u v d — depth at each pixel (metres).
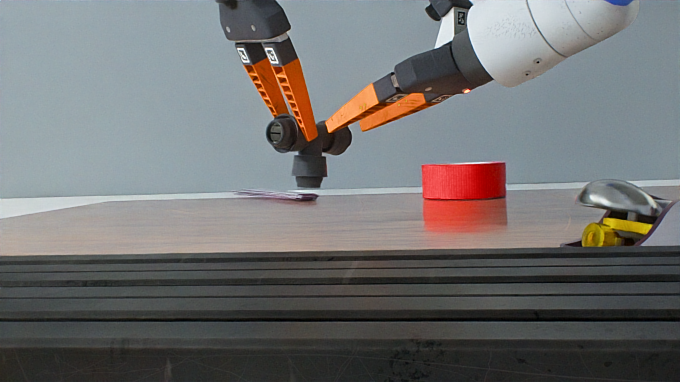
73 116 1.466
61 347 0.139
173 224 0.771
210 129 1.424
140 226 0.761
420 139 1.364
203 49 1.416
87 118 1.462
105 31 1.444
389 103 0.601
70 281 0.209
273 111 0.704
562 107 1.322
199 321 0.160
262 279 0.200
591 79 1.311
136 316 0.163
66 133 1.471
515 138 1.338
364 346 0.131
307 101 0.649
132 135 1.450
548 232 0.582
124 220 0.844
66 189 1.478
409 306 0.157
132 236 0.666
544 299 0.159
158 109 1.438
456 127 1.353
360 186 1.387
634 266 0.197
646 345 0.124
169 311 0.162
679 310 0.146
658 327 0.132
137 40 1.435
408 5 1.352
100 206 1.117
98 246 0.598
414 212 0.810
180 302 0.171
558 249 0.234
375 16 1.362
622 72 1.302
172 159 1.440
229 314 0.160
